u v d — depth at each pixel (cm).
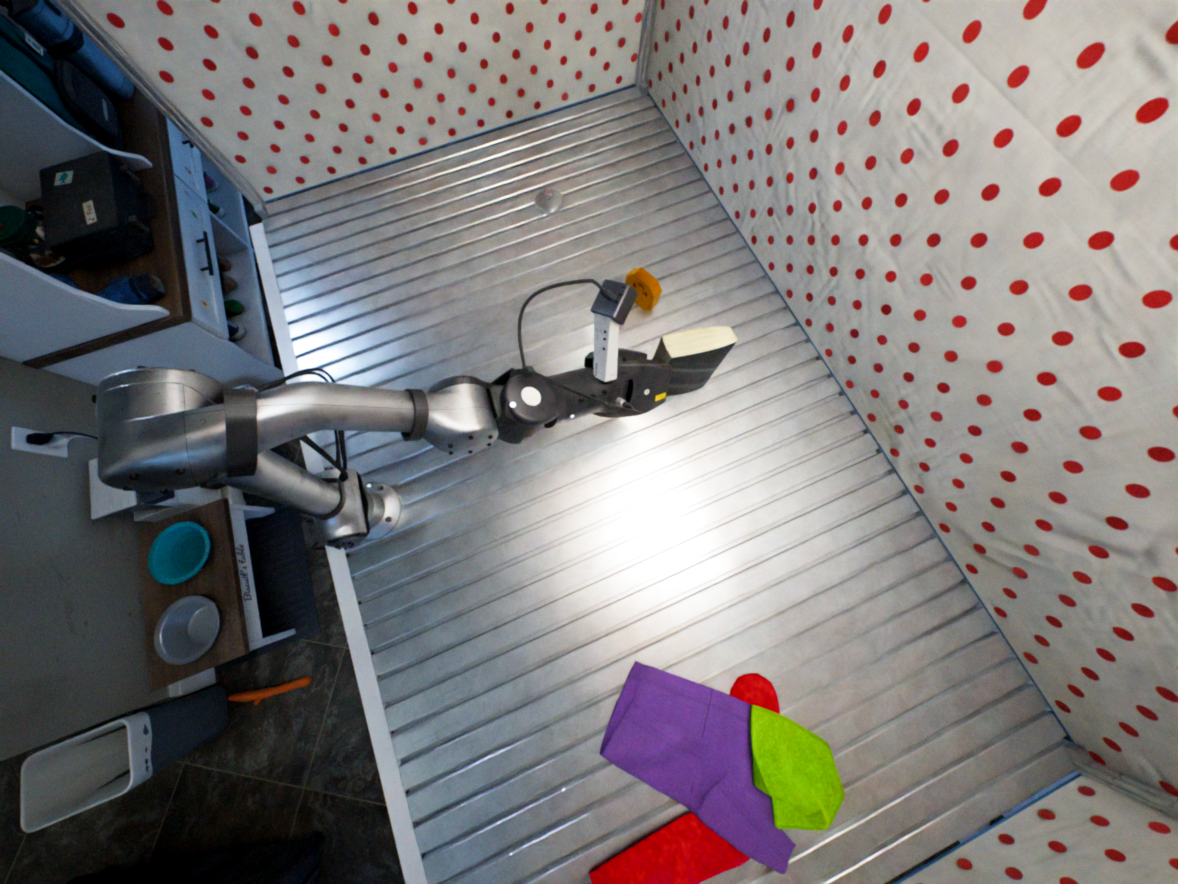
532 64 84.9
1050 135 38.3
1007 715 60.8
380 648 64.9
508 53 81.4
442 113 86.6
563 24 80.7
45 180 116.2
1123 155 34.8
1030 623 58.7
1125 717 51.7
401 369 77.3
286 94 73.3
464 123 90.2
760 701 60.8
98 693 102.1
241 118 73.8
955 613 64.8
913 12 44.3
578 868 56.0
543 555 67.6
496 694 61.9
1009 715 60.8
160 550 118.5
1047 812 55.7
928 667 63.2
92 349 115.2
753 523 68.9
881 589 66.9
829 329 72.8
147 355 125.3
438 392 39.0
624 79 95.7
